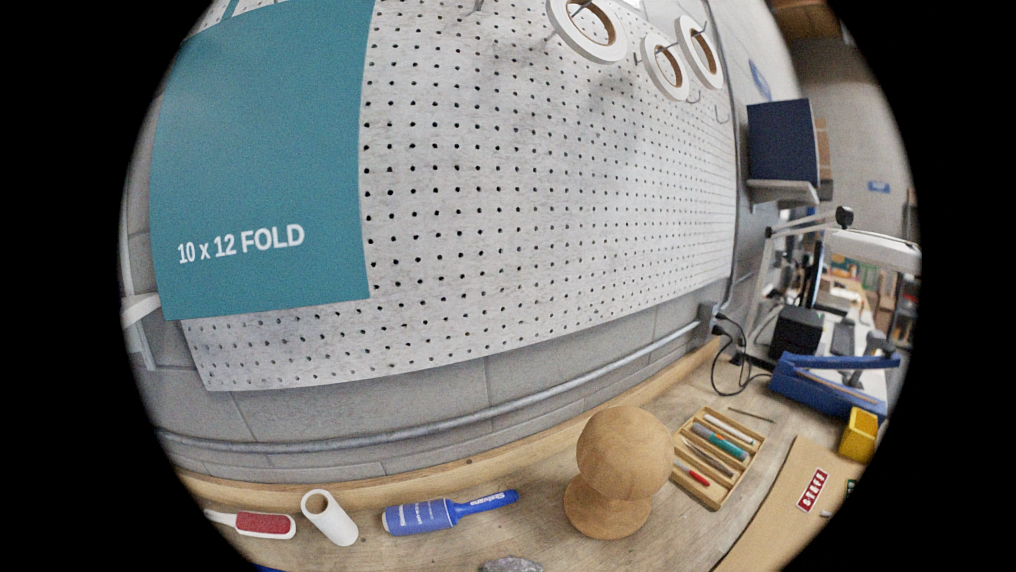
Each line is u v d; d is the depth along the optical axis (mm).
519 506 343
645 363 577
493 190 312
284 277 172
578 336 454
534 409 442
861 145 1404
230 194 137
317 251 184
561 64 319
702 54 533
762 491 243
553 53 311
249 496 186
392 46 223
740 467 312
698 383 621
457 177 290
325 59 152
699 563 168
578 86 338
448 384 359
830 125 1824
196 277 126
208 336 172
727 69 586
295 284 178
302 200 171
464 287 316
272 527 167
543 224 350
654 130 423
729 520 221
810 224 1123
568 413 484
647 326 549
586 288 403
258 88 128
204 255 129
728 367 660
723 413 483
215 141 118
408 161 262
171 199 99
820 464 204
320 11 133
